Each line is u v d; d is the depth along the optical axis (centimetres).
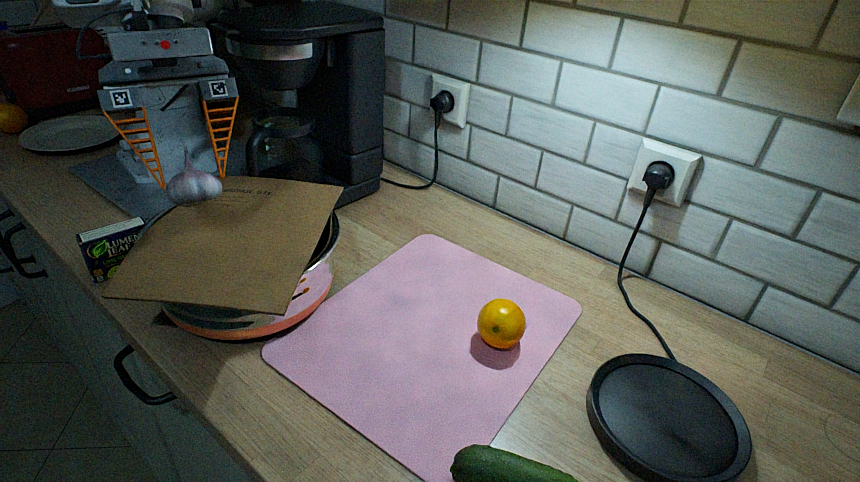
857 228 60.3
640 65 69.1
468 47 85.9
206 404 55.8
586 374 63.4
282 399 57.1
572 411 58.5
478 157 94.0
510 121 86.4
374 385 59.4
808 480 53.1
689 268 76.0
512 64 81.7
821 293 65.7
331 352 63.2
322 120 91.2
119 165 99.2
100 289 70.2
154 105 87.7
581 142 79.3
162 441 96.7
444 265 80.2
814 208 62.5
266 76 74.8
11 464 137.9
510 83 83.4
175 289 55.1
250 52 71.6
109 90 51.8
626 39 68.9
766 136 62.8
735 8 59.6
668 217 75.0
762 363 67.2
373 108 87.8
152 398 64.8
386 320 68.7
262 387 58.3
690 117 67.6
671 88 67.9
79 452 142.3
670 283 79.0
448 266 80.0
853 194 59.3
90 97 122.6
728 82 63.1
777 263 67.7
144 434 108.2
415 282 76.1
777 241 66.7
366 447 52.8
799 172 62.0
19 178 94.0
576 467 52.6
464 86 88.1
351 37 78.1
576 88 76.4
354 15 80.3
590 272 81.8
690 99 66.7
